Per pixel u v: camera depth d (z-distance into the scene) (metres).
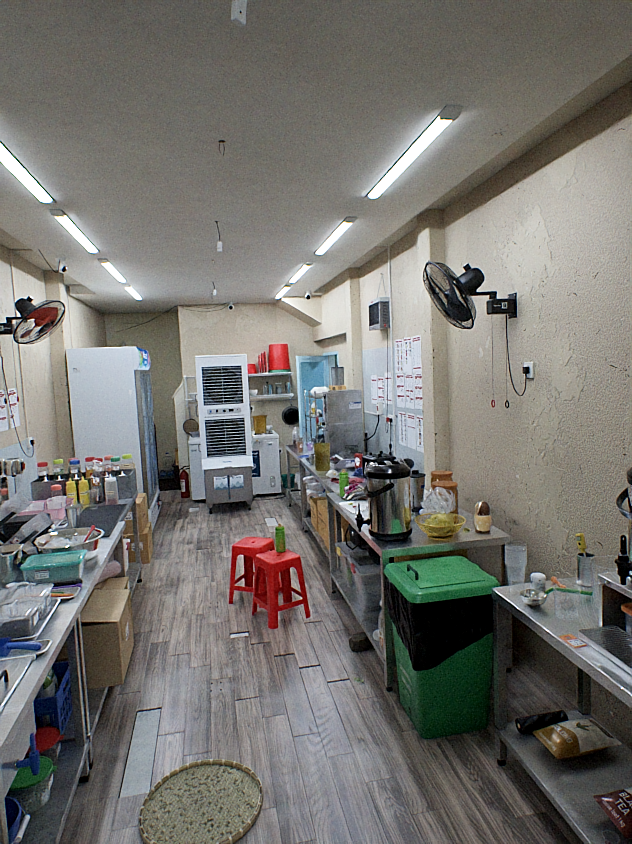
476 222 3.609
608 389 2.510
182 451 8.484
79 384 5.789
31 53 1.729
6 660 1.971
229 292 7.216
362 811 2.274
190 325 8.319
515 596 2.354
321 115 2.243
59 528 3.729
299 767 2.540
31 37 1.648
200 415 6.989
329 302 7.415
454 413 4.111
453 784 2.397
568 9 1.626
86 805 2.370
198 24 1.621
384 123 2.343
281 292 7.275
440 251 4.093
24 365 4.950
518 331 3.203
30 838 2.001
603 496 2.586
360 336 6.436
